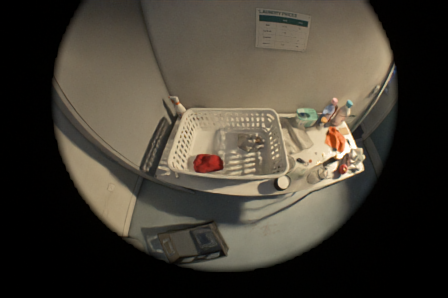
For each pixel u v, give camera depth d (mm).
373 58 426
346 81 623
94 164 595
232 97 866
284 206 940
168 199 1075
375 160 787
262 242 640
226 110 717
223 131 827
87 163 517
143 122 617
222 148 735
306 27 477
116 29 359
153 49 665
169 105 918
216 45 628
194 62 711
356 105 746
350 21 360
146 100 648
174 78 807
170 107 933
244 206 1022
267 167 613
